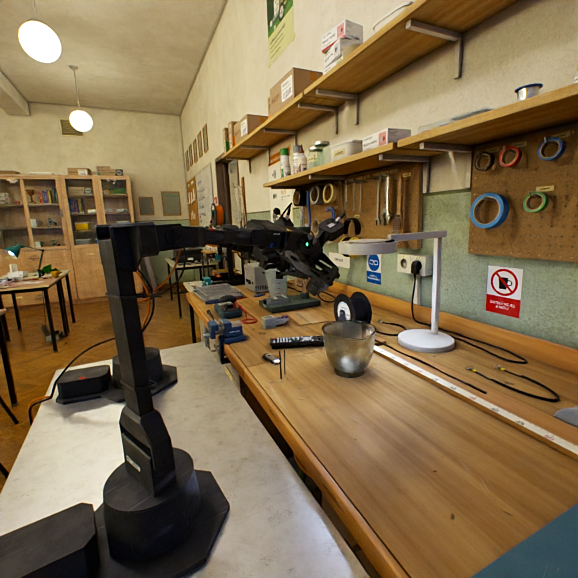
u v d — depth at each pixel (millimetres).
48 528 441
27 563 396
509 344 984
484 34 990
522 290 969
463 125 823
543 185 869
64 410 825
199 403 832
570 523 437
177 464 509
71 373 907
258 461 624
